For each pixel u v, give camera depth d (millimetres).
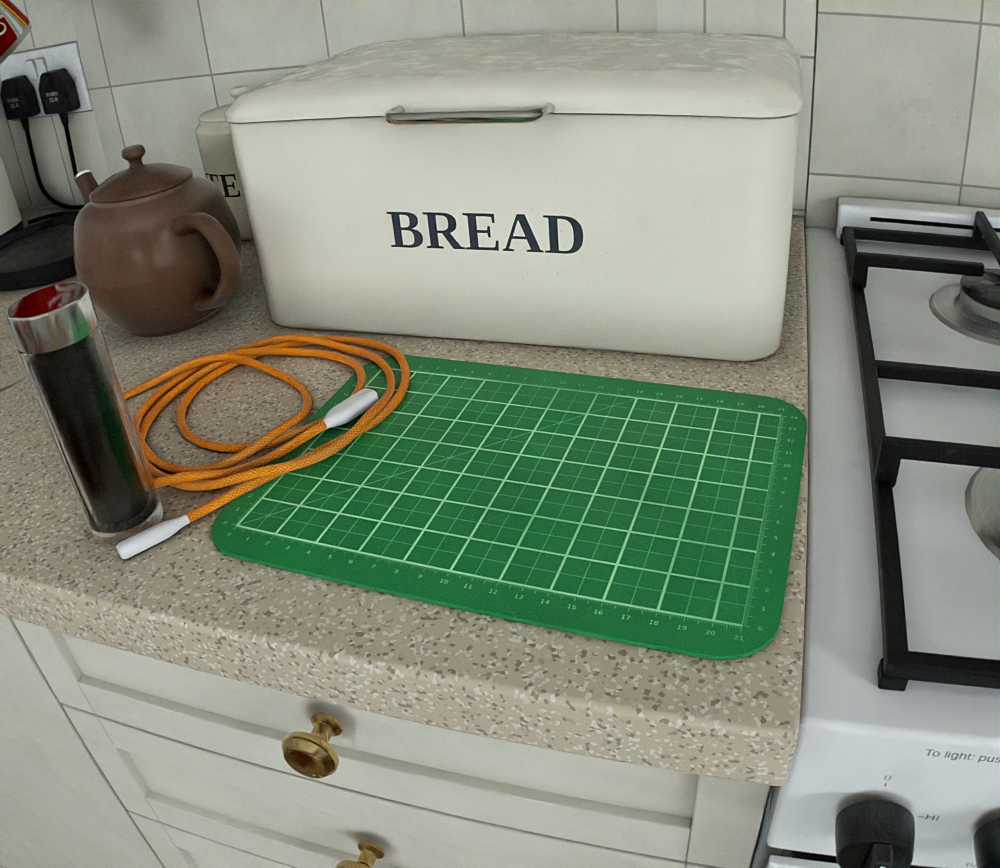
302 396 568
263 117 569
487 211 563
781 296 552
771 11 711
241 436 540
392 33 821
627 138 508
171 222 623
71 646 550
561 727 357
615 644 371
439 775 487
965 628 369
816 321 635
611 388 548
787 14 708
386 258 606
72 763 652
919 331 612
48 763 693
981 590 388
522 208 555
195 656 413
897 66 702
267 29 853
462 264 591
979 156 721
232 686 509
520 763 464
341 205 592
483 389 559
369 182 576
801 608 379
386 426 530
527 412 531
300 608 404
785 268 543
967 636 365
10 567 443
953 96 700
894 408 527
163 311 652
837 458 488
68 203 1058
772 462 469
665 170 512
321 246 616
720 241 527
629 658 364
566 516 444
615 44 620
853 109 736
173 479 487
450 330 623
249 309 709
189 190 644
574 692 351
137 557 444
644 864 476
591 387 551
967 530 425
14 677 595
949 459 421
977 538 419
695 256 537
